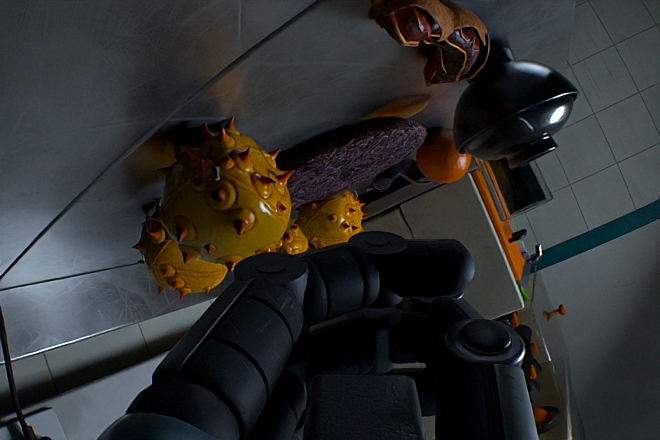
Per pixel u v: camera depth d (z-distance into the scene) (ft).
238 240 0.885
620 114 3.451
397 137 1.345
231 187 0.815
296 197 1.583
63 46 0.472
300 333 0.451
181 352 0.316
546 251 3.875
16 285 1.395
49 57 0.476
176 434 0.219
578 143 3.661
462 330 0.484
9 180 0.709
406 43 0.671
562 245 3.802
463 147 1.204
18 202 0.811
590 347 3.743
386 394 0.173
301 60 0.793
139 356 1.806
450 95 1.388
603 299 3.667
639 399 3.519
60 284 1.574
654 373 3.447
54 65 0.496
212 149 0.838
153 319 1.954
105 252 1.526
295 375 0.457
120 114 0.698
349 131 1.317
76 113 0.628
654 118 3.303
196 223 0.855
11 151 0.626
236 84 0.782
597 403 3.722
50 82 0.524
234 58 0.692
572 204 3.737
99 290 1.721
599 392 3.711
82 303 1.628
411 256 0.501
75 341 1.536
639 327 3.512
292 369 0.458
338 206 1.920
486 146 1.109
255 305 0.377
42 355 1.431
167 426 0.223
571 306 3.813
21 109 0.542
